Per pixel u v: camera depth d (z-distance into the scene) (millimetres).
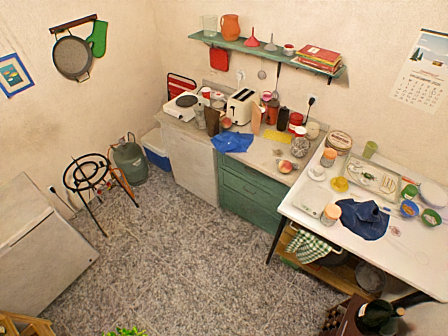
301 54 1289
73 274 1757
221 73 1998
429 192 1296
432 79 1079
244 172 1691
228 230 2177
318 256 1234
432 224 1118
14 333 1179
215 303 1750
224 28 1505
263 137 1665
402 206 1235
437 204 1228
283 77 1673
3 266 1222
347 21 1172
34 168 1728
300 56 1307
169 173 2638
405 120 1312
